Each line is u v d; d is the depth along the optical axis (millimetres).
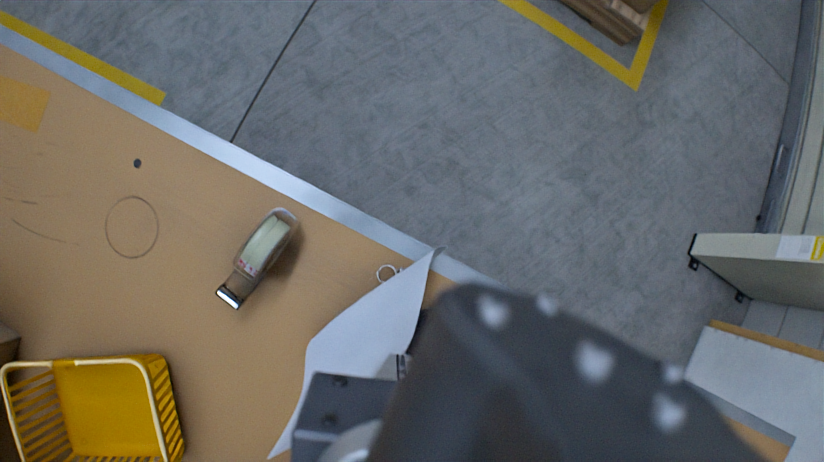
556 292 1424
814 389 1029
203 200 403
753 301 1553
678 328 1511
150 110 391
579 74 1426
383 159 1328
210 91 1241
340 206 424
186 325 402
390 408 73
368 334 344
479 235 1378
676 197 1497
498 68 1380
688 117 1504
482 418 52
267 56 1266
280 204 415
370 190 1324
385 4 1318
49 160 374
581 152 1430
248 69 1258
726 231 1543
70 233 380
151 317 396
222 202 406
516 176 1394
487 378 53
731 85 1544
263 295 414
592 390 53
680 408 51
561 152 1418
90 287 385
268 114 1271
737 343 1360
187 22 1221
